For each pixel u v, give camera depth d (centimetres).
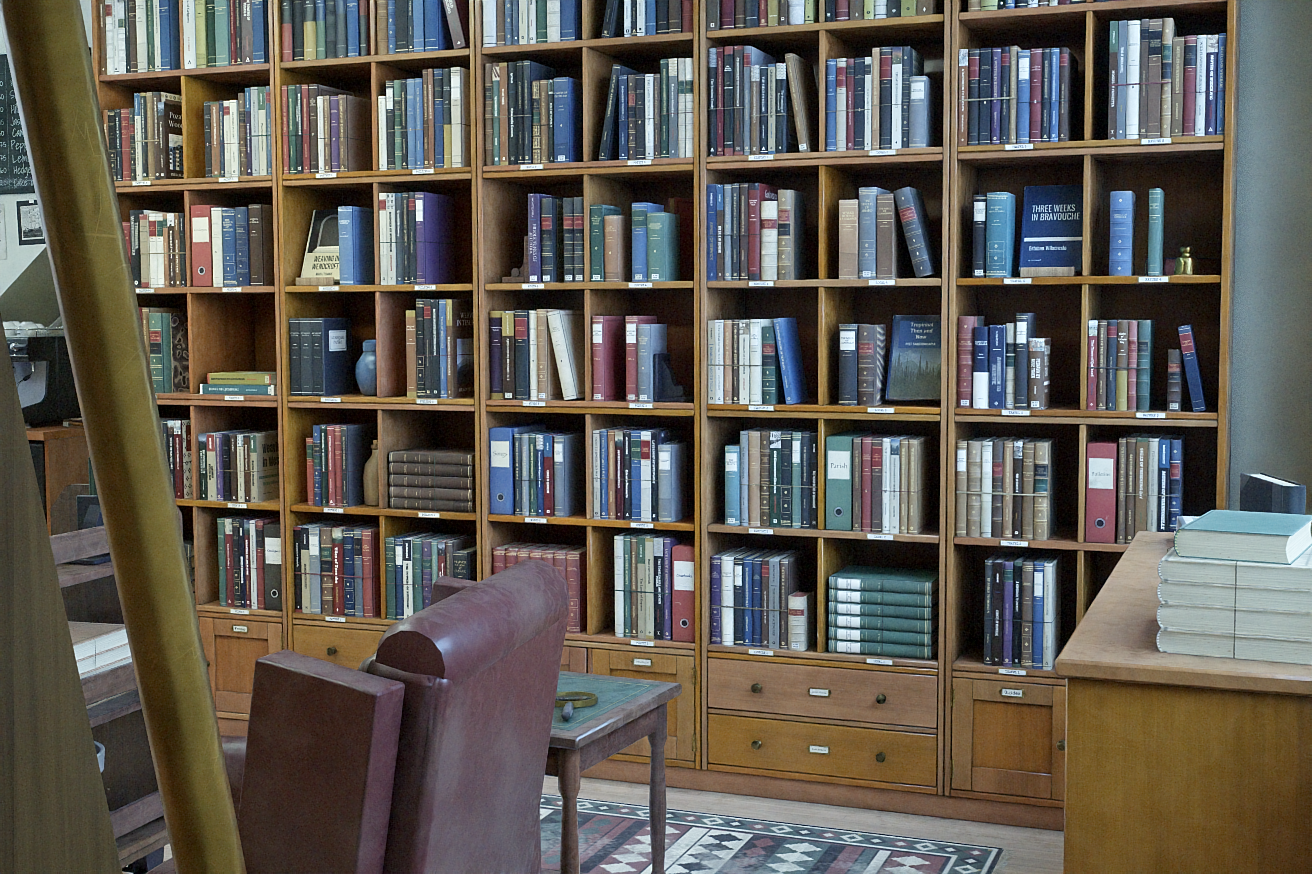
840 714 441.0
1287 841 222.9
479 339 474.3
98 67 517.6
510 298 488.3
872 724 438.1
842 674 440.0
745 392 445.3
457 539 490.9
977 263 419.7
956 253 420.7
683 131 446.1
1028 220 423.7
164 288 514.5
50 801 37.3
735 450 448.3
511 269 488.5
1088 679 231.4
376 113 481.5
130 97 532.3
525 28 460.9
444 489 484.9
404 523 502.9
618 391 472.3
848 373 435.1
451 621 212.6
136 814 351.8
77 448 674.3
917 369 436.2
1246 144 437.2
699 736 457.0
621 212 480.9
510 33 463.2
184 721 42.9
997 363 419.1
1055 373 446.5
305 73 503.0
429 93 475.4
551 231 464.5
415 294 505.8
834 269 444.1
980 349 420.6
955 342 422.4
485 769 229.7
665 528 456.4
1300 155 432.4
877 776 438.5
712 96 442.4
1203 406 401.1
